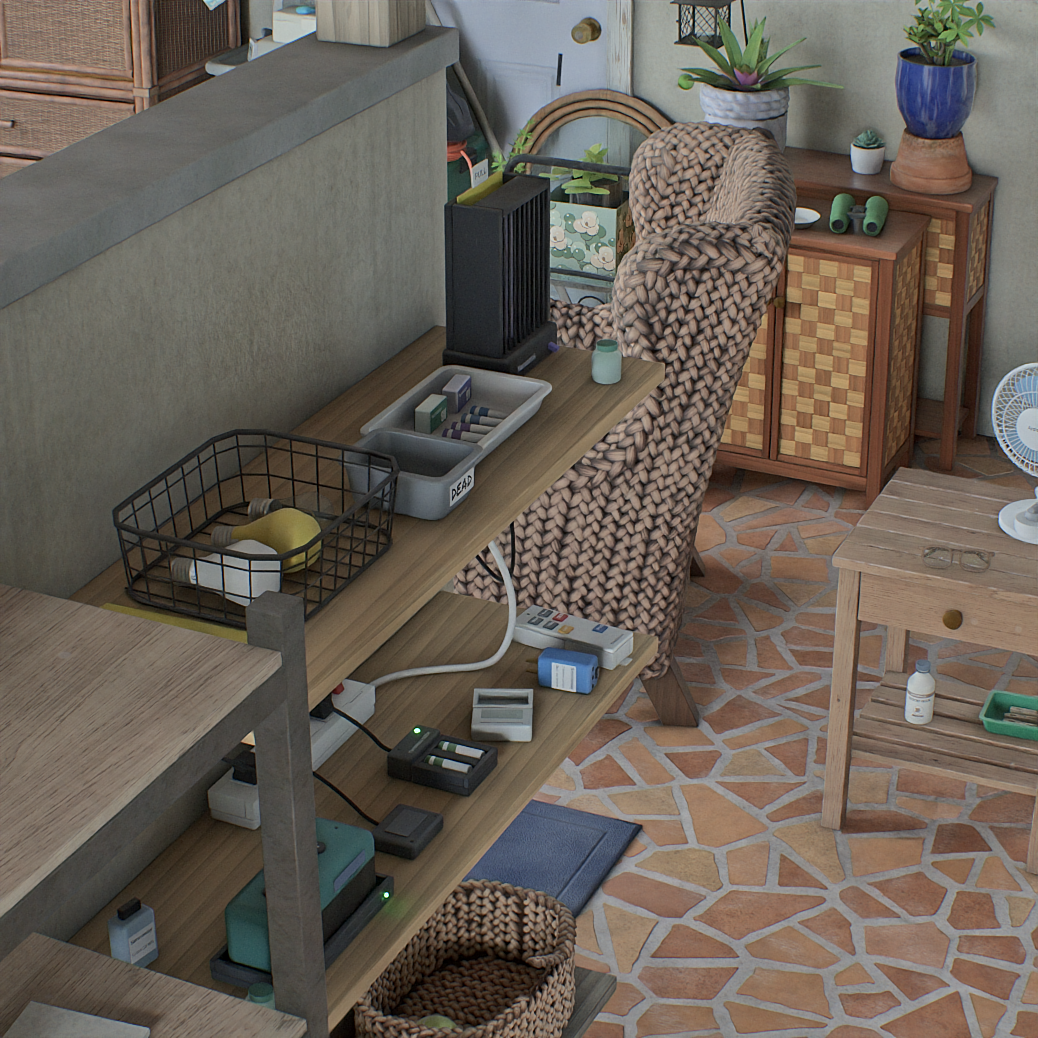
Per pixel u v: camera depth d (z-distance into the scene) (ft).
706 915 13.520
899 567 13.400
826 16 18.768
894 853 14.075
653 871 13.935
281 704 5.675
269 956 6.885
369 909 7.245
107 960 6.309
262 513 7.161
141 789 5.109
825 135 19.203
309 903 5.973
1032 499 14.078
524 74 20.319
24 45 20.092
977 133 18.632
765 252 13.961
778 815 14.471
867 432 18.081
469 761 7.994
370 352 8.351
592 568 14.862
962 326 18.475
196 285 7.182
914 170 18.231
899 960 13.098
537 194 8.200
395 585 6.905
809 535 17.977
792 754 15.119
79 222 6.469
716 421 14.440
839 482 18.359
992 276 19.082
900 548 13.618
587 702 8.494
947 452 18.966
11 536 6.511
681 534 14.738
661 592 14.933
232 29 20.743
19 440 6.463
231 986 6.956
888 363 17.784
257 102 7.530
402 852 7.575
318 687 6.394
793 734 15.351
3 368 6.328
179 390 7.208
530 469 7.631
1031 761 14.044
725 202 15.500
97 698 5.399
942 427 18.896
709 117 17.849
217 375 7.403
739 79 17.769
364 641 6.608
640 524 14.693
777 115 17.766
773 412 18.357
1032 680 15.962
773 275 14.023
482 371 8.119
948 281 18.379
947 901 13.615
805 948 13.213
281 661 5.614
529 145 20.129
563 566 14.858
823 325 17.890
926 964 13.051
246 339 7.528
